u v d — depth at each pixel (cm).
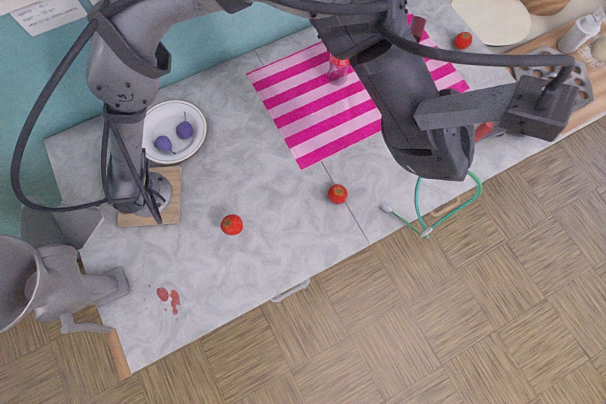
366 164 77.9
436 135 35.7
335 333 145.4
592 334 146.0
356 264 154.7
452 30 90.5
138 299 68.1
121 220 71.9
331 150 78.9
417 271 153.9
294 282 69.6
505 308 149.1
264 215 73.9
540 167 170.7
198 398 136.9
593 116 93.4
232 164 77.6
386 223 73.6
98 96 33.3
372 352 143.1
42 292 42.2
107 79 30.8
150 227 72.8
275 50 87.7
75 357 141.1
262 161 77.9
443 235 159.2
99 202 54.9
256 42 86.4
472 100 28.9
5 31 55.4
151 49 29.6
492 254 156.6
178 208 73.1
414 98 33.2
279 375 140.0
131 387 137.8
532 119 24.9
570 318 148.0
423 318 147.6
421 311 148.5
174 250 71.3
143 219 72.0
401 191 76.0
